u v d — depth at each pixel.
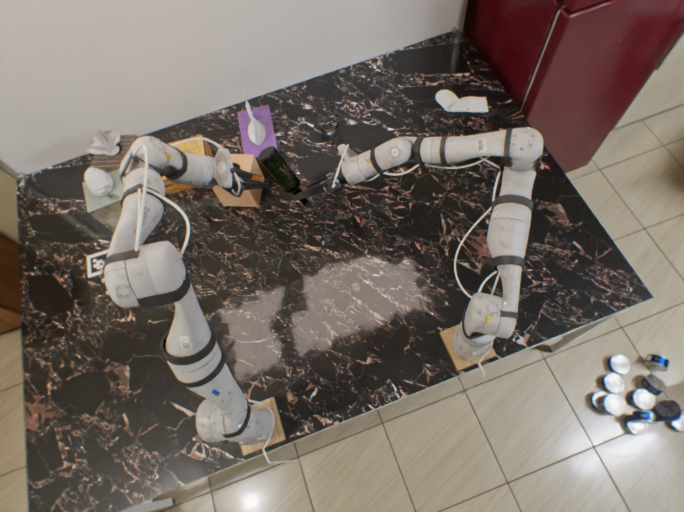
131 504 1.167
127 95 1.533
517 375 1.957
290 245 1.449
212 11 1.386
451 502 1.776
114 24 1.317
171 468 1.196
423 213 1.457
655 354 1.874
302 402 1.239
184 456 1.206
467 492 1.786
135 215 0.733
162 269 0.642
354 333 1.308
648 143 2.398
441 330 1.290
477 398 1.931
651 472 1.762
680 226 2.184
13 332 2.248
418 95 1.669
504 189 1.072
